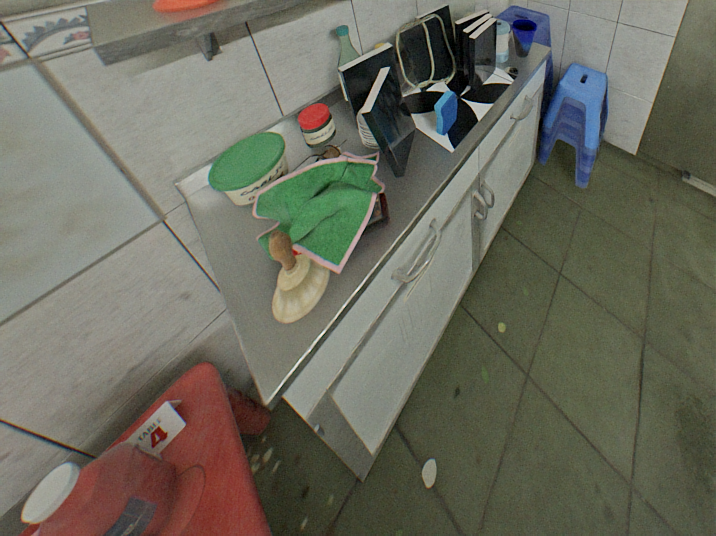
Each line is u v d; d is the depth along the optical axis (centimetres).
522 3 165.8
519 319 97.4
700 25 120.0
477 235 93.5
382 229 53.4
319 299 44.4
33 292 45.5
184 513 46.6
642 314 98.5
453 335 93.9
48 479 36.6
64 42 42.2
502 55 100.8
